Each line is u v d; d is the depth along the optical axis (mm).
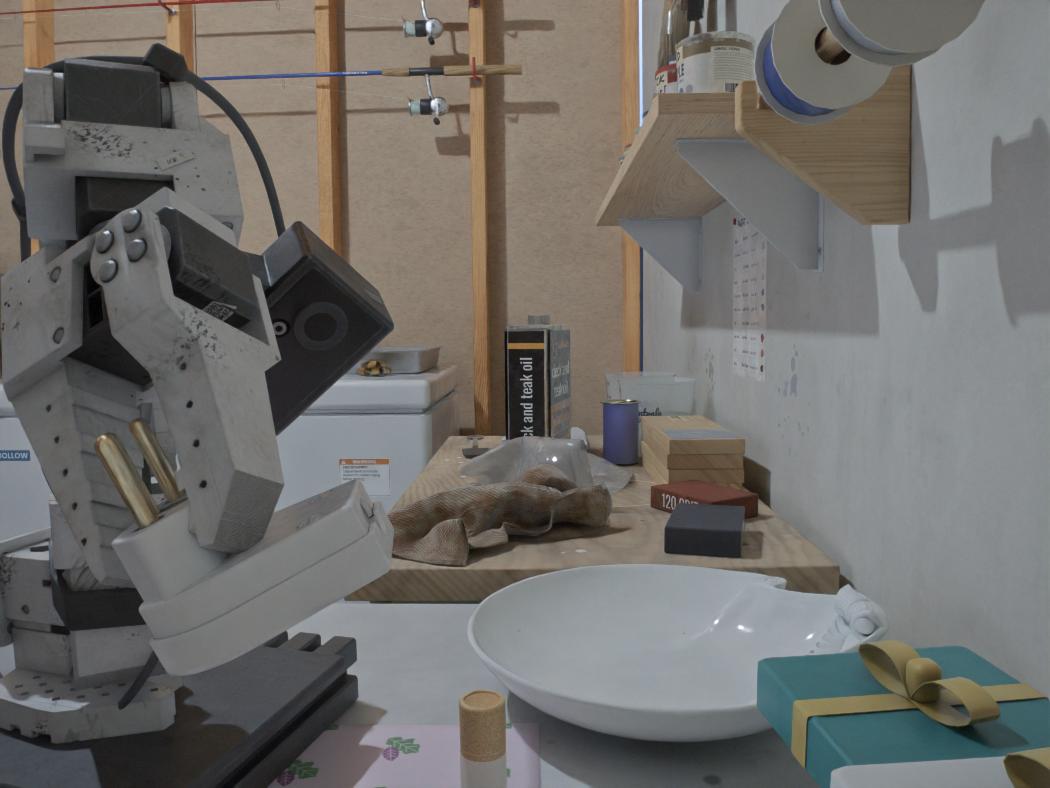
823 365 769
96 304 216
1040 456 426
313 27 2196
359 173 2229
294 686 412
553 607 587
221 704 392
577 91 2195
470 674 534
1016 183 444
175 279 201
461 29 2187
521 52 2189
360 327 302
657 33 1819
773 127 575
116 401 224
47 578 381
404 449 1565
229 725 371
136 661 355
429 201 2231
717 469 958
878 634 457
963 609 507
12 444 1585
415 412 1571
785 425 893
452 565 706
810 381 807
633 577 618
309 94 2213
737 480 959
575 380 2265
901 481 599
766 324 966
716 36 730
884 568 630
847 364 707
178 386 193
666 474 972
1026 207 435
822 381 772
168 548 179
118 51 2215
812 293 798
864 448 670
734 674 506
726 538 719
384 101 2210
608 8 2172
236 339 210
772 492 946
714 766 417
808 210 772
